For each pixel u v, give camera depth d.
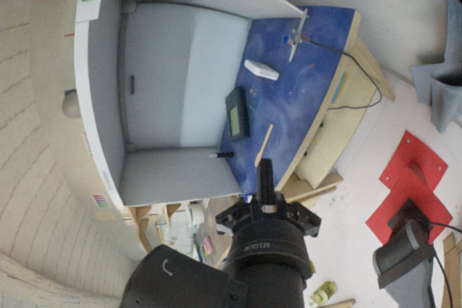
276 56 0.431
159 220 1.465
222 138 0.894
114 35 0.342
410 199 0.158
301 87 0.365
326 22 0.239
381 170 0.700
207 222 1.176
